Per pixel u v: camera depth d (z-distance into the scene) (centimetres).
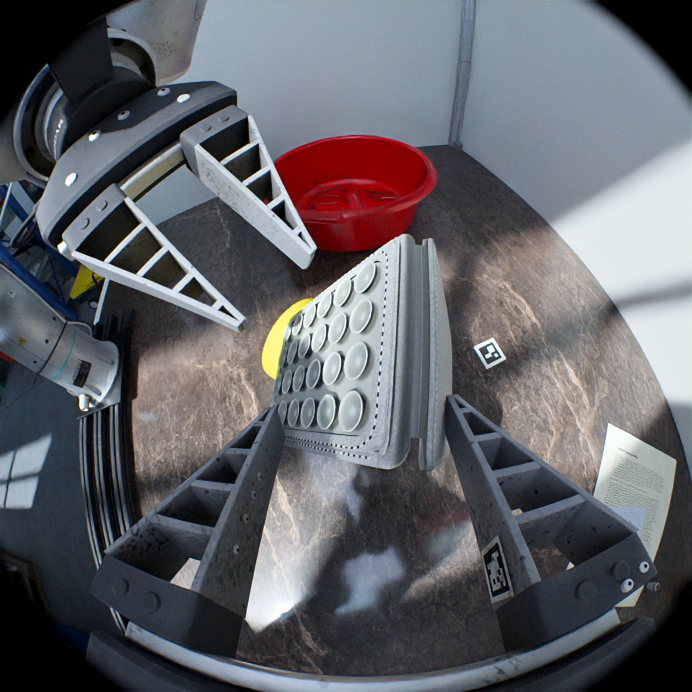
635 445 33.0
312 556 31.9
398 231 54.0
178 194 67.6
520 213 62.3
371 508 35.0
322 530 33.8
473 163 75.5
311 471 37.9
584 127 34.4
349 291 8.6
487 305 49.1
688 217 20.7
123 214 7.0
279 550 32.4
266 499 7.1
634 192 31.2
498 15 29.6
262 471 7.2
